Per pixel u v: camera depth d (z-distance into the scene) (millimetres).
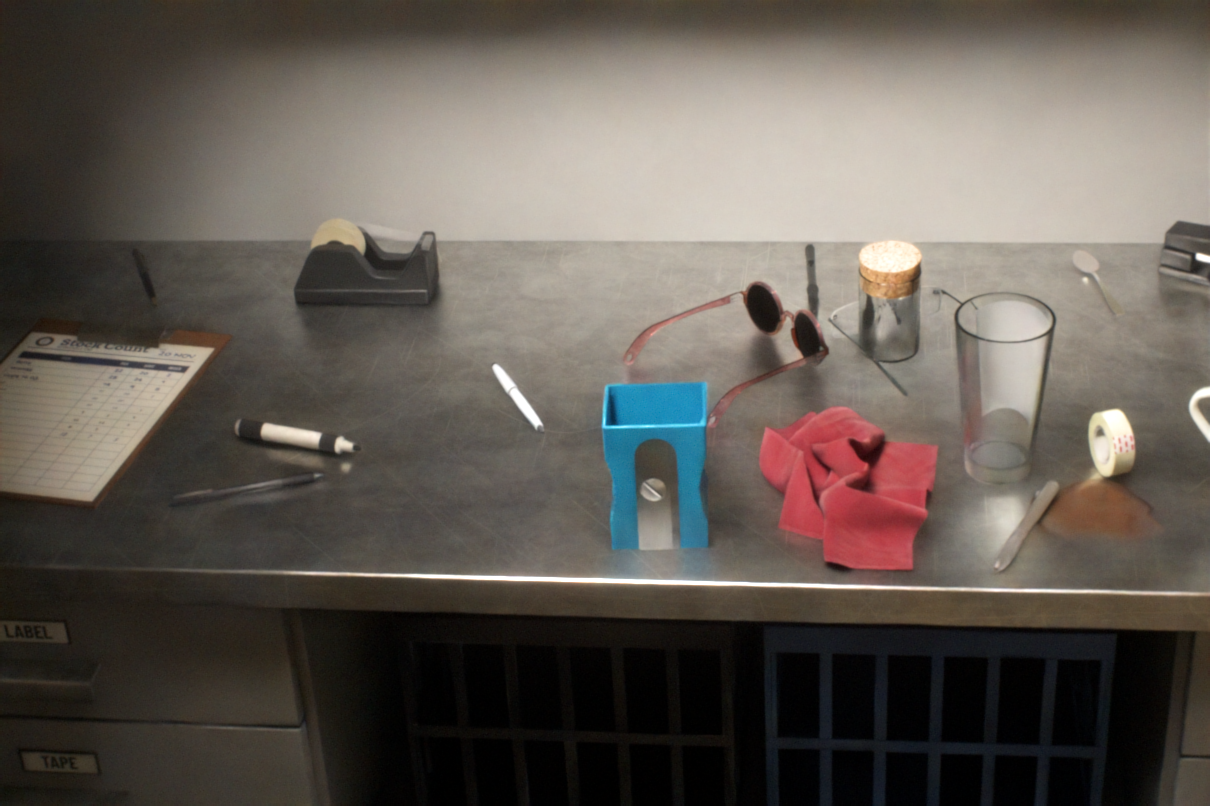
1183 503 1782
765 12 2125
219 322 2165
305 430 1940
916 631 1901
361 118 2239
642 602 1742
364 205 2291
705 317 2114
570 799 2053
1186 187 2163
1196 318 2054
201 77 2238
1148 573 1700
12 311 2215
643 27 2149
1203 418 1744
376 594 1772
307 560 1786
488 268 2234
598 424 1949
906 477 1840
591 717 2220
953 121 2159
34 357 2117
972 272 2163
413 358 2076
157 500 1881
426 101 2220
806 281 2167
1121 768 2113
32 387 2064
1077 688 2173
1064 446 1870
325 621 1935
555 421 1958
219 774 1931
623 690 1977
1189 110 2121
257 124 2257
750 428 1927
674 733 1996
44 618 1863
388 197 2282
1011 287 2131
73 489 1898
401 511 1843
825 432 1877
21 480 1916
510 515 1828
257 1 2186
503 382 2007
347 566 1775
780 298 2139
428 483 1879
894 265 1970
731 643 1934
